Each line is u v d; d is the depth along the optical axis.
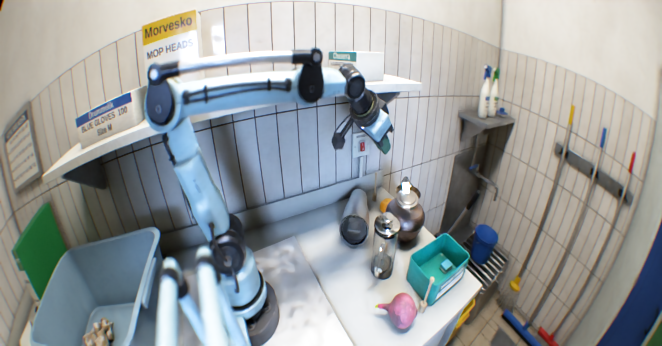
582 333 0.602
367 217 0.724
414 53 0.887
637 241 0.286
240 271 0.397
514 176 1.294
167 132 0.291
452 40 0.966
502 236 1.441
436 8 0.858
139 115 0.378
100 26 0.312
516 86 1.158
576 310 0.778
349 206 0.748
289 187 0.832
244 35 0.578
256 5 0.560
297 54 0.298
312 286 0.588
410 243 0.739
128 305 0.435
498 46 1.192
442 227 1.514
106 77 0.379
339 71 0.408
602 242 0.628
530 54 0.997
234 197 0.738
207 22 0.509
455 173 1.356
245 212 0.763
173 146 0.303
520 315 1.257
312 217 0.862
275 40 0.628
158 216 0.609
